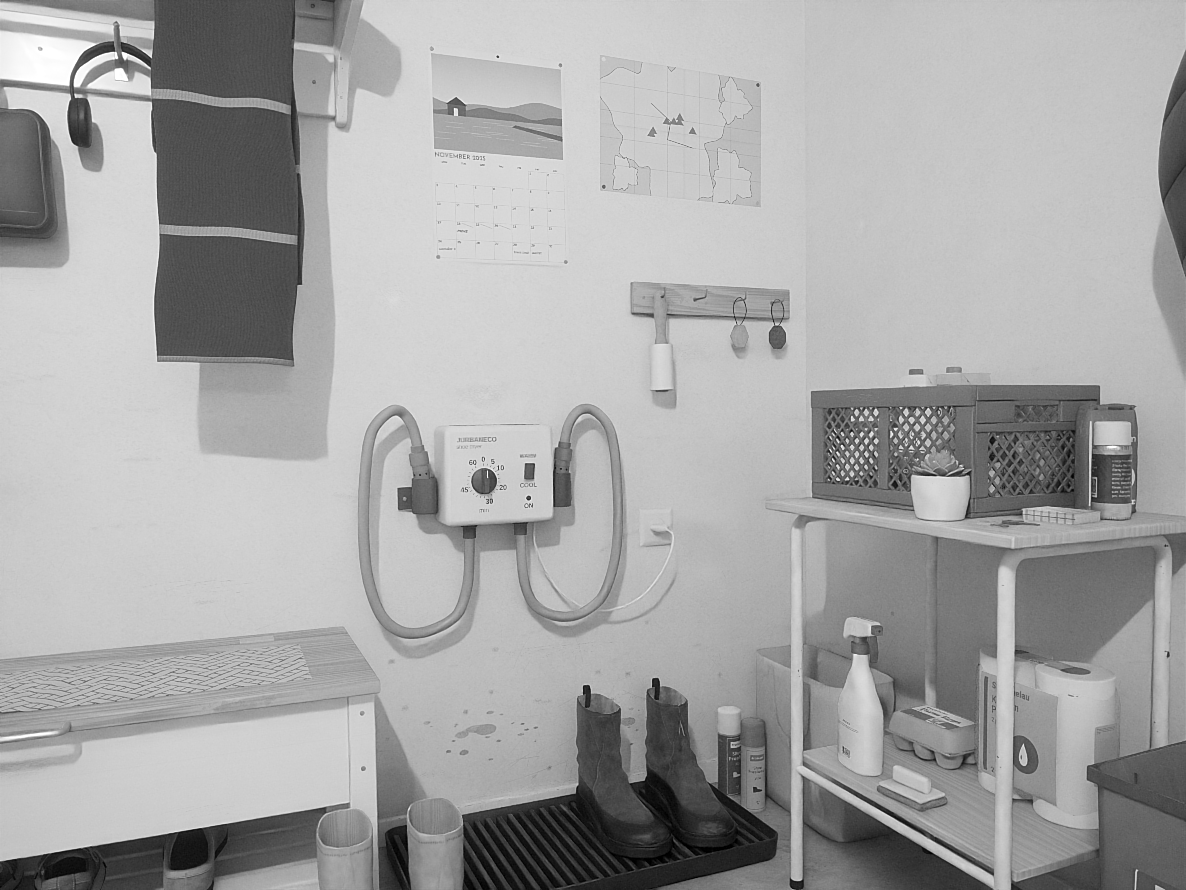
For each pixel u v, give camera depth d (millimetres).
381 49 1808
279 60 1476
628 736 2076
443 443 1791
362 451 1735
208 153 1455
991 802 1454
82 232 1614
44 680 1435
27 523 1595
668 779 1902
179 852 1575
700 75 2092
